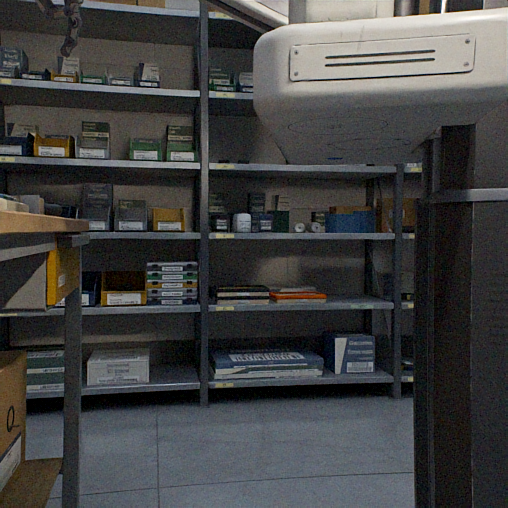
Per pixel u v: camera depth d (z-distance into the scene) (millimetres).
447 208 805
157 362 3310
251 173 3059
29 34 3125
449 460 816
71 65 2961
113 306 2847
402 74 622
